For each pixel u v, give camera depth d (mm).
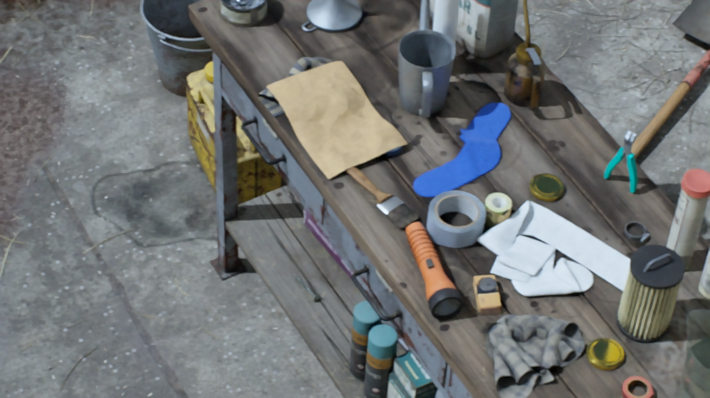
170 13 4840
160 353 4217
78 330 4250
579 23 5094
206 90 4522
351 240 3514
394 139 3503
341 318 4053
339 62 3640
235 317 4298
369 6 3806
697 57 5015
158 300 4325
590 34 5063
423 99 3470
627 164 3410
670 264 3112
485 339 3184
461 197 3371
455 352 3169
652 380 3140
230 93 3857
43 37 4965
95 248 4438
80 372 4163
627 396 3092
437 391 3687
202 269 4399
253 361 4208
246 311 4312
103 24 5011
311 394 4148
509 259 3297
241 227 4233
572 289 3254
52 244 4435
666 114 4785
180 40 4605
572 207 3425
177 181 4601
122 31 4993
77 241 4446
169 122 4749
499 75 3674
